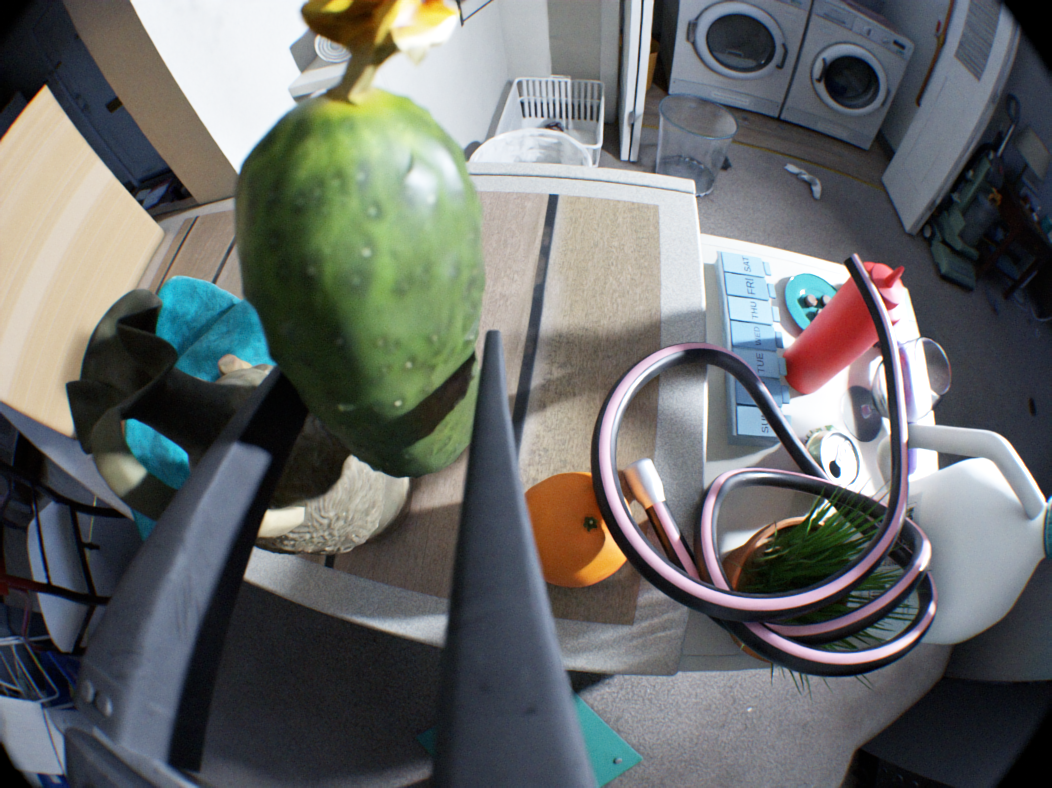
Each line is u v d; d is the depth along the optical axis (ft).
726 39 5.331
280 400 0.340
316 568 0.920
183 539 0.210
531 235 1.185
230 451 0.271
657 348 1.031
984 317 3.933
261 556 0.938
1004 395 3.460
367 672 3.423
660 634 0.805
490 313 1.107
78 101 4.034
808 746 2.592
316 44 1.315
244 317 1.137
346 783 2.936
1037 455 2.957
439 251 0.204
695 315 1.054
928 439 0.649
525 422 0.999
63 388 1.037
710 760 2.770
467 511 0.225
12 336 0.730
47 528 2.526
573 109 5.523
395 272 0.191
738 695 3.002
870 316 0.802
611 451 0.795
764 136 5.396
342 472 0.600
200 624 0.202
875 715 2.512
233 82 1.113
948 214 3.926
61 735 1.482
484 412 0.285
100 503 4.284
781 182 5.007
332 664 3.461
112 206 1.106
